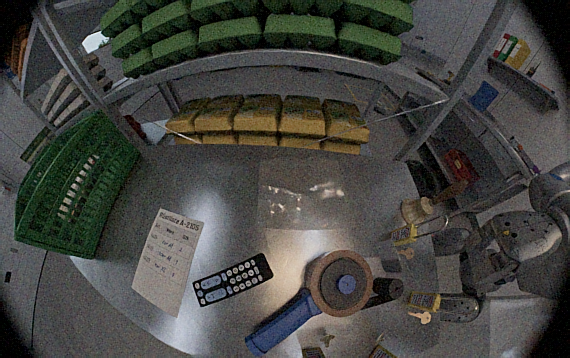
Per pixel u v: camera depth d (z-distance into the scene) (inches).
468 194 30.72
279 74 104.17
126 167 12.58
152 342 17.48
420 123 54.27
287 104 17.23
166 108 81.08
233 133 18.18
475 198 29.50
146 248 8.87
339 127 14.82
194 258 8.93
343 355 5.21
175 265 8.47
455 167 35.05
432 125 10.15
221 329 6.36
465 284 6.64
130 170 13.25
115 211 10.45
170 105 26.83
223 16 6.30
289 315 6.00
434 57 40.78
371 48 7.07
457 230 10.01
